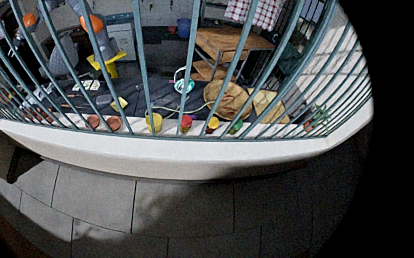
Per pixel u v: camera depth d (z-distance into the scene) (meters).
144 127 0.756
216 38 1.230
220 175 1.144
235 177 1.338
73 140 0.701
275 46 1.334
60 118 0.786
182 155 0.667
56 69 1.517
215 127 0.654
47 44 1.923
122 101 0.851
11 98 0.810
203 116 0.795
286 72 1.209
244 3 0.614
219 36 1.267
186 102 0.853
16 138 0.911
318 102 0.775
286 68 1.199
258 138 0.707
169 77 2.305
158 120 0.683
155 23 2.255
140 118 0.788
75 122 0.770
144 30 2.238
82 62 2.694
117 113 0.808
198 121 0.777
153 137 0.689
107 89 0.912
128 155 0.674
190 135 0.728
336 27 0.359
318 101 0.774
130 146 0.693
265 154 0.648
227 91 0.906
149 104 0.473
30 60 2.300
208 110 0.820
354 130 0.349
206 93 0.881
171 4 1.829
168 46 2.137
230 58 1.255
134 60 2.525
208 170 0.914
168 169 0.916
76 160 1.092
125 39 2.116
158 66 2.483
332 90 0.589
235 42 1.211
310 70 0.842
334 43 0.451
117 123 0.762
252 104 0.850
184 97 0.431
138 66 2.449
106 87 0.888
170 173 1.066
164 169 0.925
